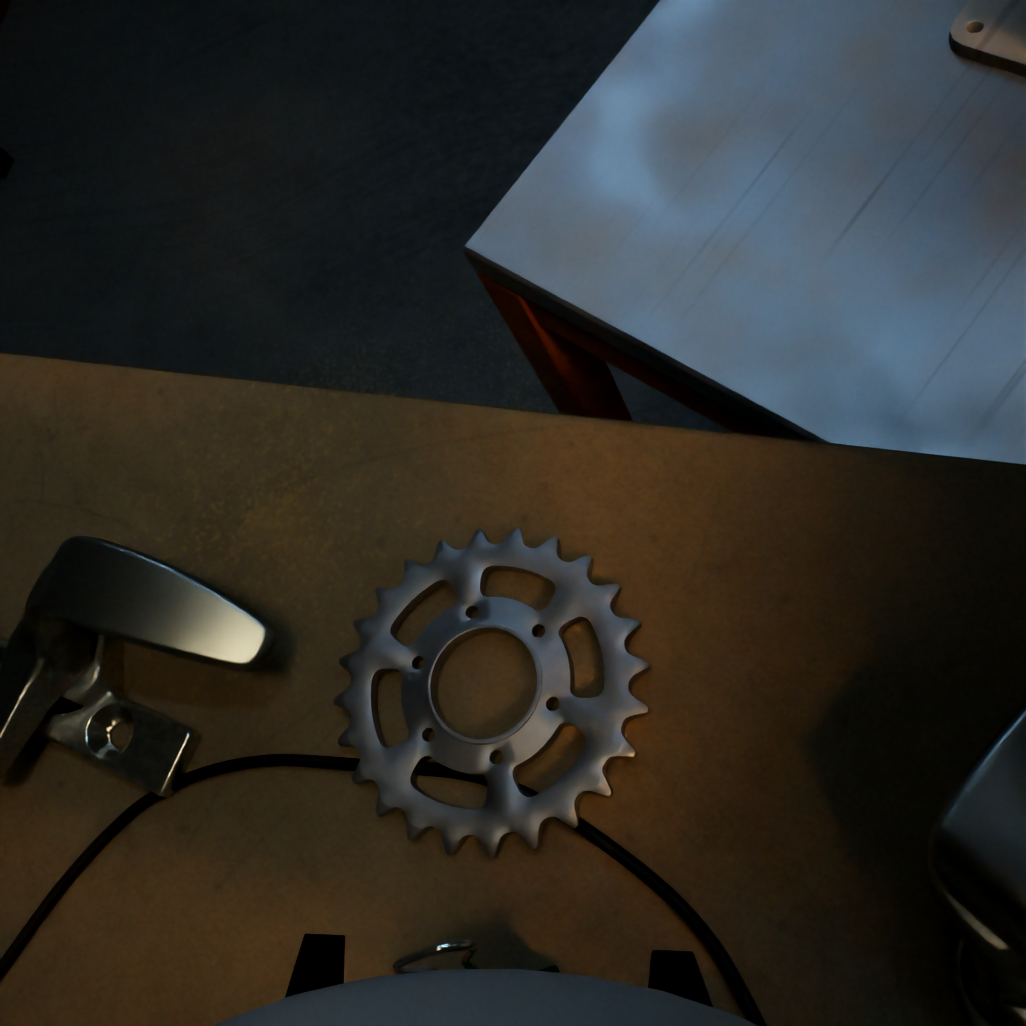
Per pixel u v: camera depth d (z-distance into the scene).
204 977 0.225
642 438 0.237
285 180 1.508
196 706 0.249
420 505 0.249
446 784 0.223
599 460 0.238
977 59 0.350
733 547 0.221
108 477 0.282
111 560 0.236
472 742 0.219
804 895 0.194
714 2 0.394
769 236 0.352
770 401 0.331
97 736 0.251
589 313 0.364
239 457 0.270
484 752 0.218
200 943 0.227
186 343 1.457
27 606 0.245
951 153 0.342
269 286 1.446
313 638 0.245
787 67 0.374
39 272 1.603
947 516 0.210
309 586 0.250
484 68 1.463
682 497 0.229
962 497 0.210
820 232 0.347
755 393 0.334
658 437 0.235
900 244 0.336
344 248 1.428
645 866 0.202
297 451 0.265
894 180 0.345
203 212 1.537
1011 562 0.203
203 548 0.264
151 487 0.276
